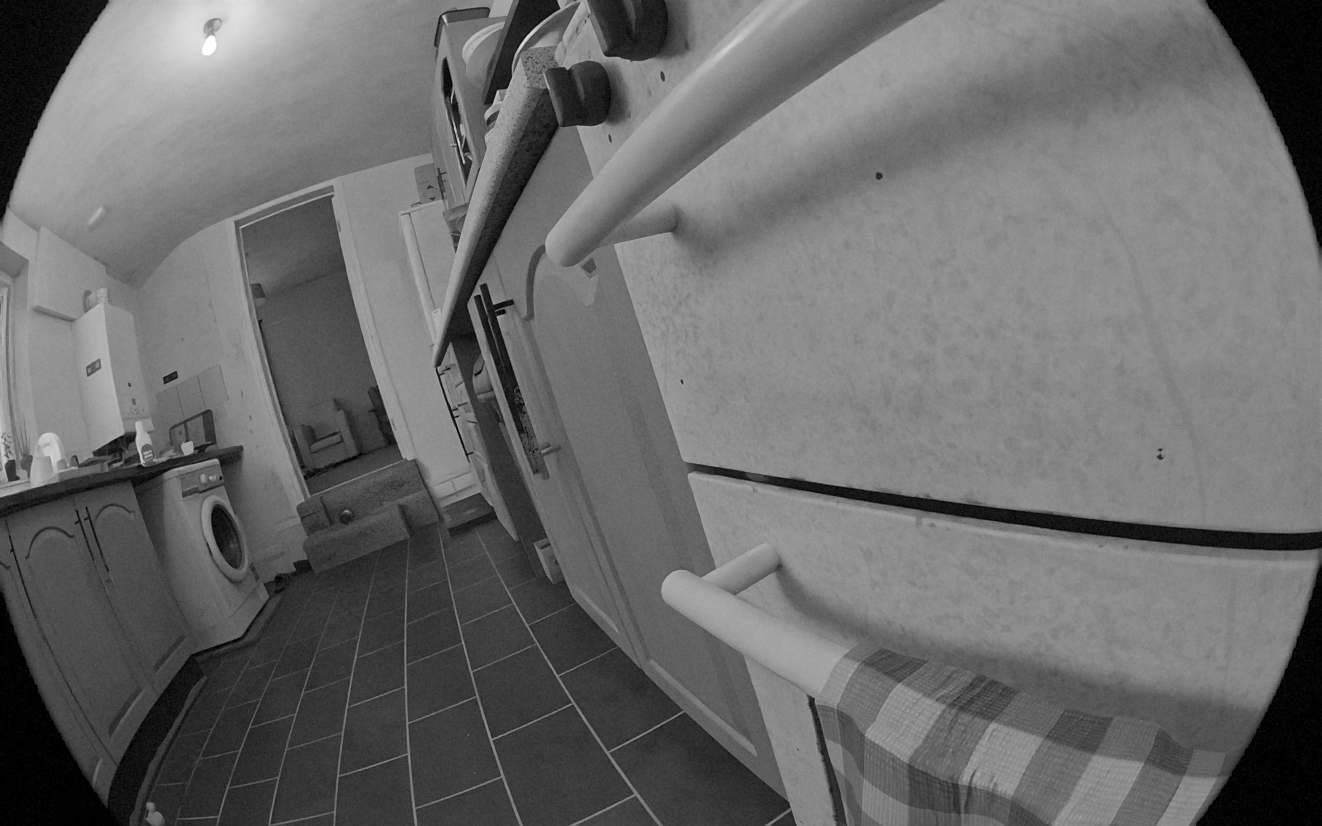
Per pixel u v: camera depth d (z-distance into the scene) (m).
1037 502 0.130
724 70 0.104
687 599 0.251
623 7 0.189
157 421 2.333
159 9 0.697
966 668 0.171
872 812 0.129
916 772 0.110
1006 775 0.088
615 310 0.412
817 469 0.224
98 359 1.468
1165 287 0.078
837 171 0.158
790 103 0.162
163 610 1.196
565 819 0.663
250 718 1.069
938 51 0.107
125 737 0.592
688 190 0.235
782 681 0.320
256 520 2.723
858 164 0.150
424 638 1.485
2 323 0.664
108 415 1.508
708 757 0.743
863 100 0.137
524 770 0.806
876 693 0.138
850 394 0.191
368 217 3.075
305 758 0.880
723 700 0.515
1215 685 0.065
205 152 1.790
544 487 0.962
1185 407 0.079
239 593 1.855
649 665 0.751
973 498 0.153
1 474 0.623
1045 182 0.098
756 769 0.504
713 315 0.254
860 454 0.197
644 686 1.000
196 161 1.801
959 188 0.122
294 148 2.321
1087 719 0.085
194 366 2.528
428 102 2.583
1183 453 0.082
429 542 2.659
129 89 0.944
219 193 2.254
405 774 0.823
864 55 0.128
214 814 0.591
